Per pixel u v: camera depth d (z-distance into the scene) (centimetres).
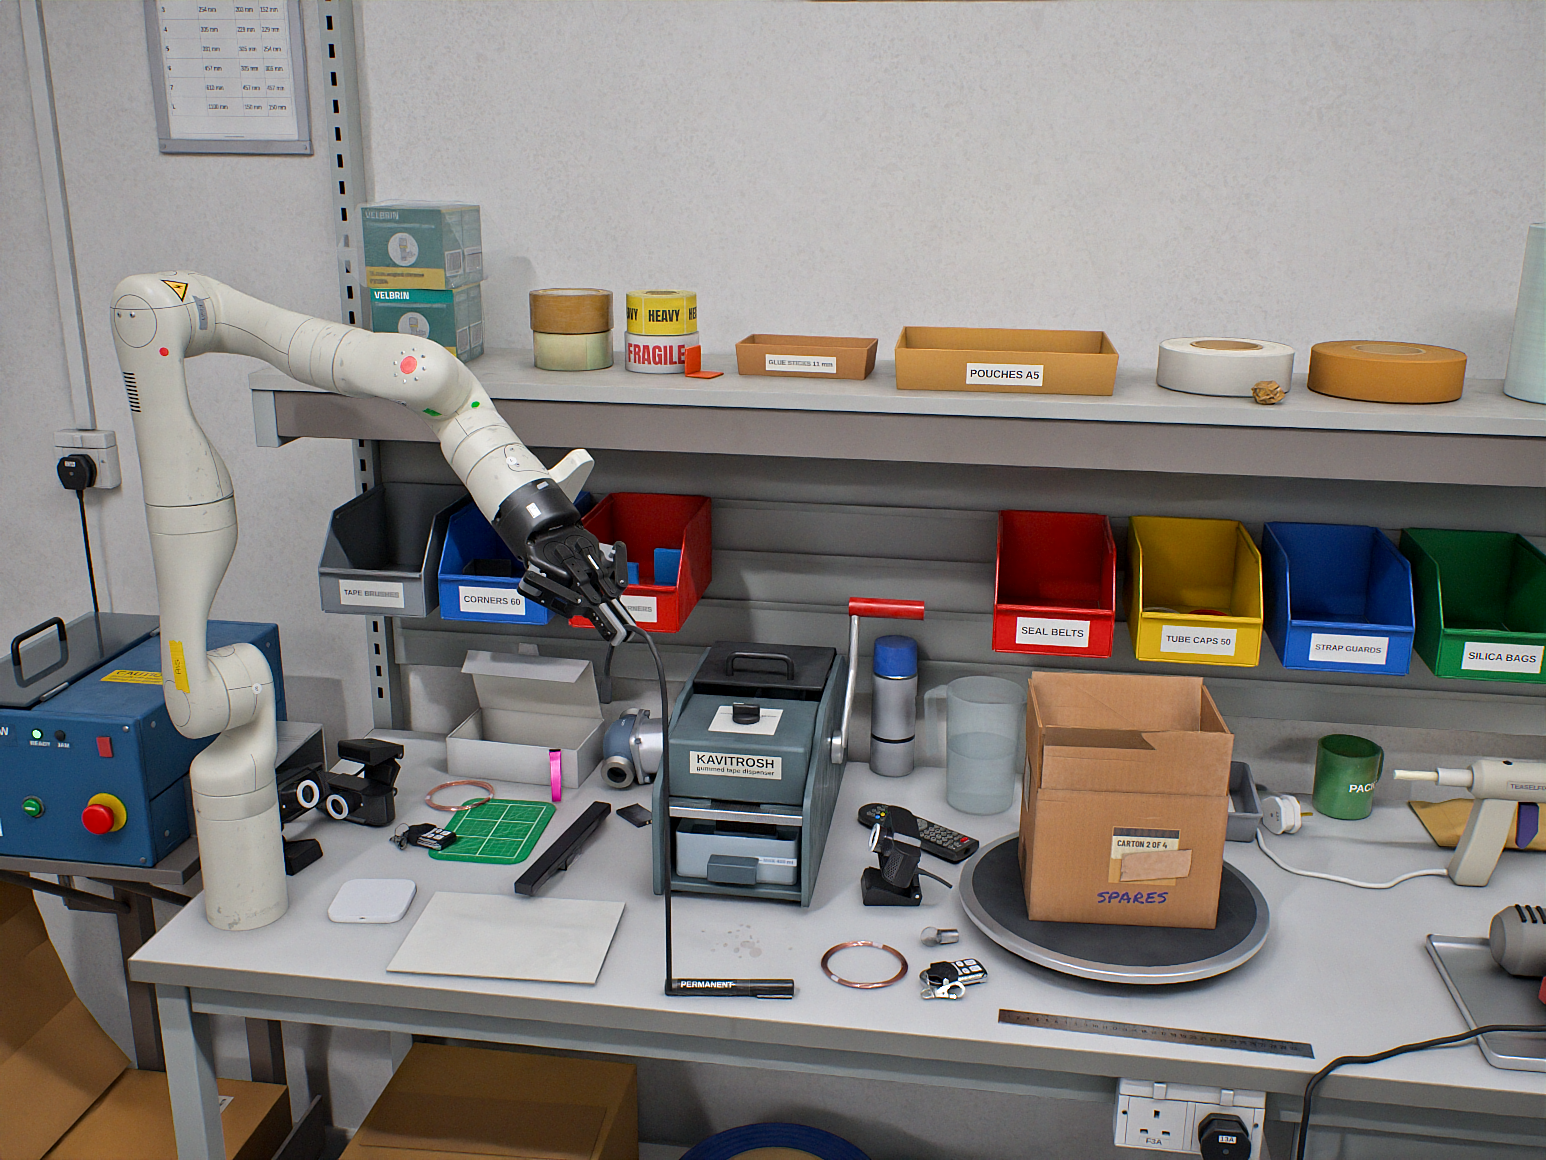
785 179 202.1
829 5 194.7
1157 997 160.0
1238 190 193.8
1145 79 191.5
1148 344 201.3
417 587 197.9
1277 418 167.6
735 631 218.3
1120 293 199.8
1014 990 161.1
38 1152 217.5
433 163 208.7
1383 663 181.3
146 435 154.5
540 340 189.0
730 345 209.9
